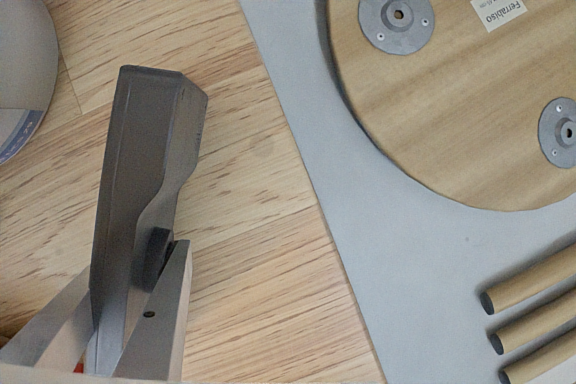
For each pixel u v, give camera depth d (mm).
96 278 149
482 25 361
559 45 366
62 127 224
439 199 403
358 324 244
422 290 412
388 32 356
